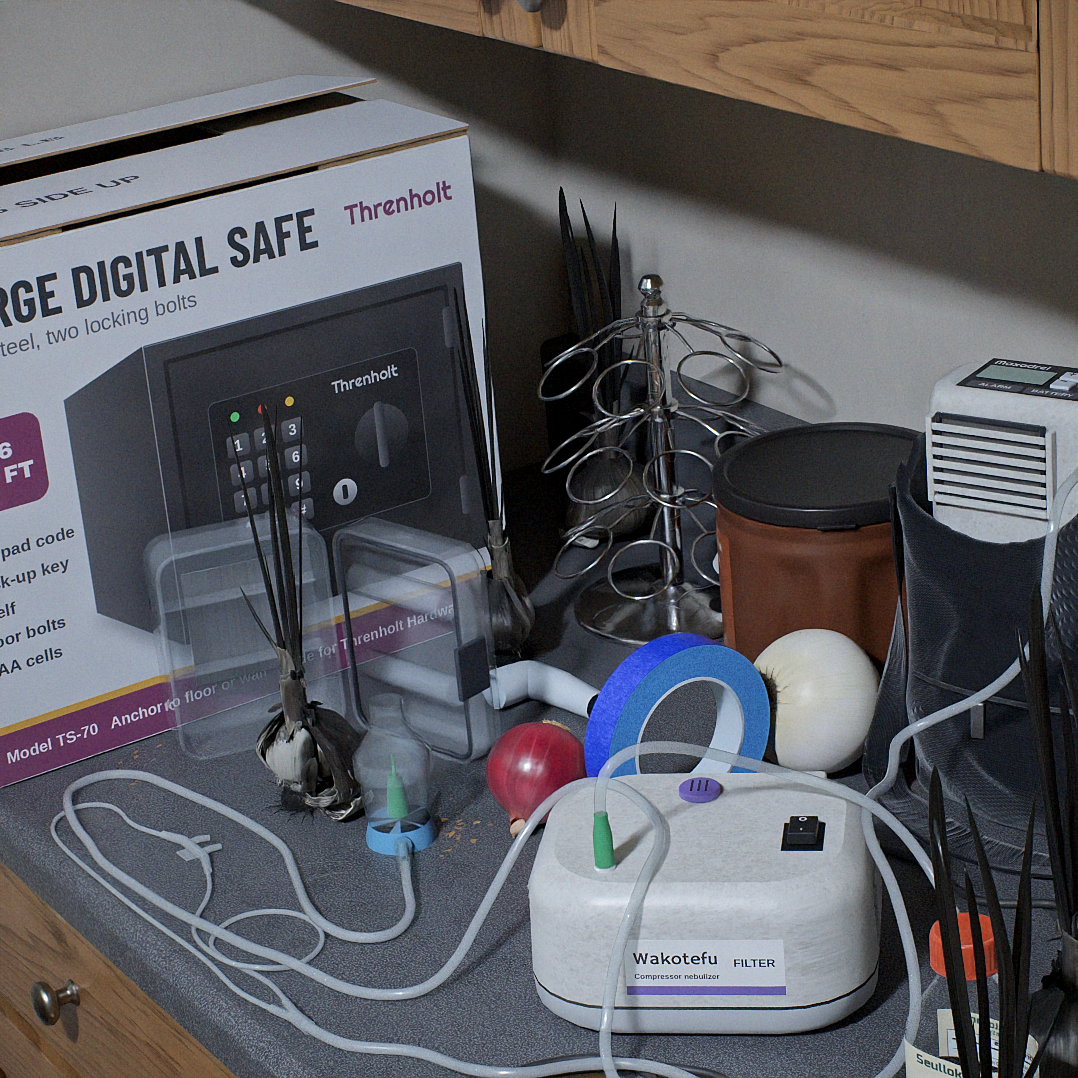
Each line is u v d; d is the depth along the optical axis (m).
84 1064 1.816
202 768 1.788
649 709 1.605
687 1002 1.431
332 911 1.602
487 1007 1.492
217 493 1.812
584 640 1.920
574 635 1.929
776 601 1.737
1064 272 1.721
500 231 2.166
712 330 1.875
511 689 1.817
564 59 2.128
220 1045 1.517
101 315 1.731
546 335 2.218
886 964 1.498
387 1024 1.485
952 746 1.611
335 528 1.871
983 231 1.774
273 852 1.675
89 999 1.769
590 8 1.509
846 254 1.900
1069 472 1.544
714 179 2.006
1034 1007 1.341
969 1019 1.151
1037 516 1.559
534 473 2.225
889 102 1.318
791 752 1.673
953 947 1.136
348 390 1.847
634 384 2.115
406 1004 1.502
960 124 1.280
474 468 1.921
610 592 1.967
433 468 1.902
